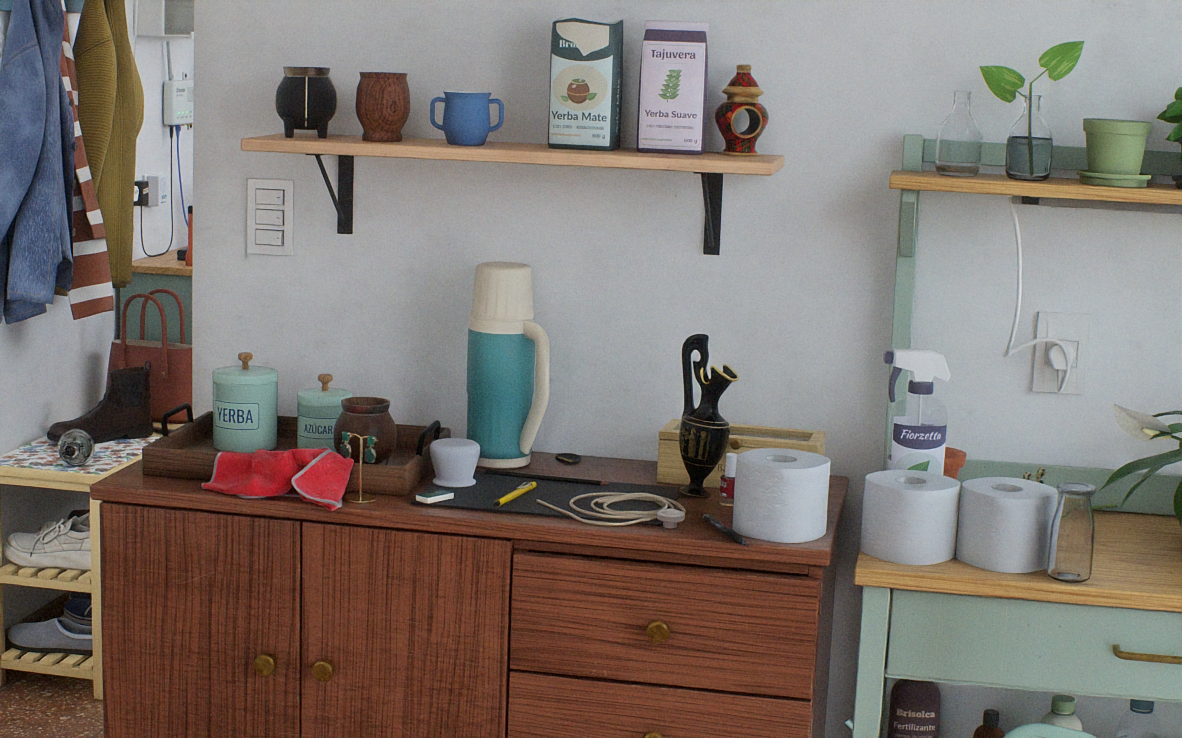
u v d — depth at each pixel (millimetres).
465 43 2740
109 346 4571
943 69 2600
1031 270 2619
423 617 2438
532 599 2402
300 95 2655
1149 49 2535
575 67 2597
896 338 2627
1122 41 2541
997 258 2627
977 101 2597
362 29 2770
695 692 2376
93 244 4043
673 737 2392
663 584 2361
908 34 2602
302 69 2658
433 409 2843
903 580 2289
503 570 2404
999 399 2658
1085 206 2467
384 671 2463
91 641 4015
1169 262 2576
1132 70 2545
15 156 3779
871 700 2337
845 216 2663
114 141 4173
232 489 2470
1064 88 2569
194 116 2849
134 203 4616
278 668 2496
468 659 2435
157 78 4736
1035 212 2605
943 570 2302
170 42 4799
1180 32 2522
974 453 2678
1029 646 2285
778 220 2684
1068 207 2477
